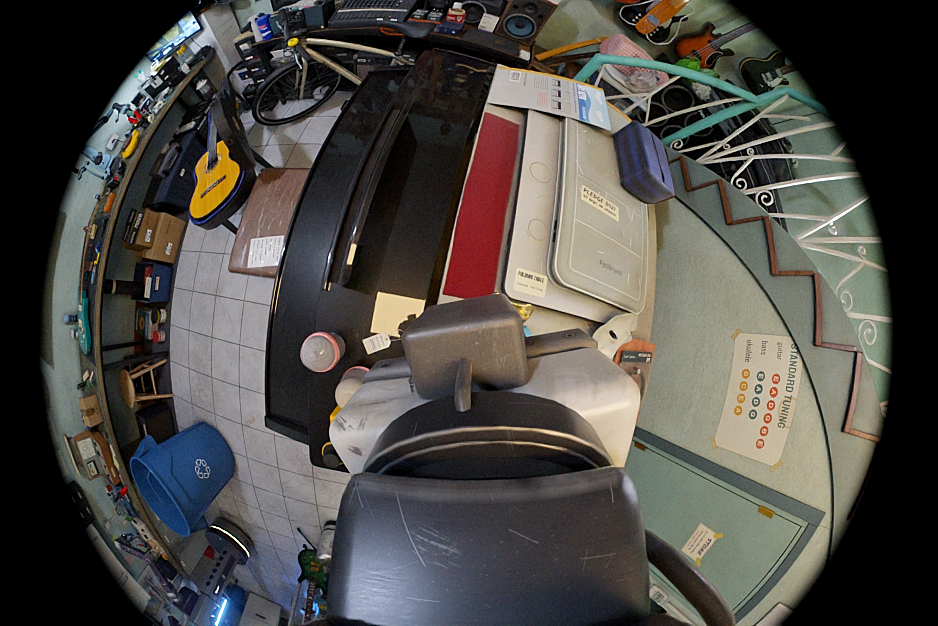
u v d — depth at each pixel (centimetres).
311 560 110.2
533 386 6.1
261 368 121.3
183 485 54.0
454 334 5.8
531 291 54.3
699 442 56.4
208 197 55.8
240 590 98.1
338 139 55.2
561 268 50.8
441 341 5.9
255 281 115.3
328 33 42.9
